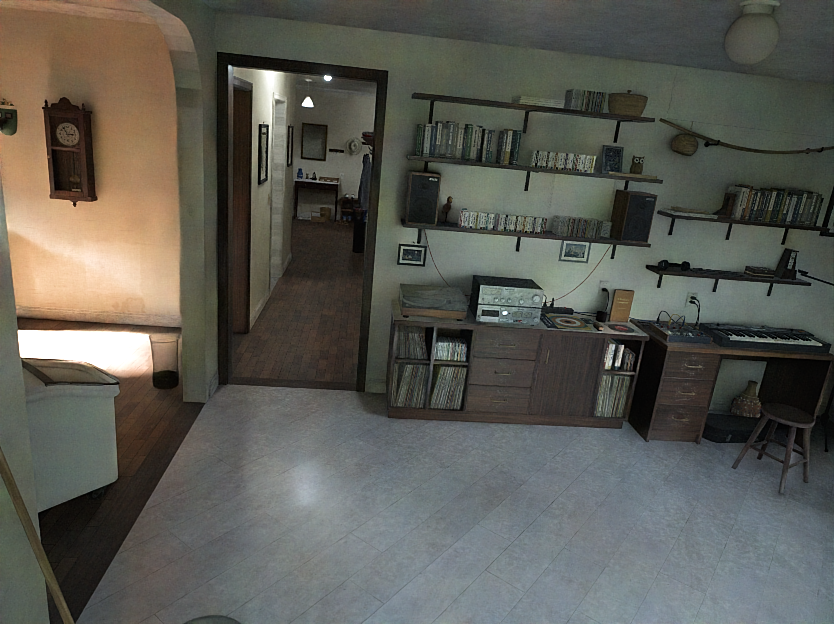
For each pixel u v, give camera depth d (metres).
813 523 3.356
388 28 3.642
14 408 1.737
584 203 4.186
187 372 3.979
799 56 3.234
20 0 4.516
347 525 2.947
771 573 2.905
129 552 2.625
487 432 4.031
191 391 4.021
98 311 5.313
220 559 2.637
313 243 9.837
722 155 4.168
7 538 1.745
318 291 7.033
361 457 3.570
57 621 2.242
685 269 4.198
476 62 3.847
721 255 4.392
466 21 3.186
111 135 4.896
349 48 3.758
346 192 12.430
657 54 3.612
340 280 7.638
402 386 4.015
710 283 4.452
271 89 5.907
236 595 2.448
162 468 3.263
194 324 3.884
